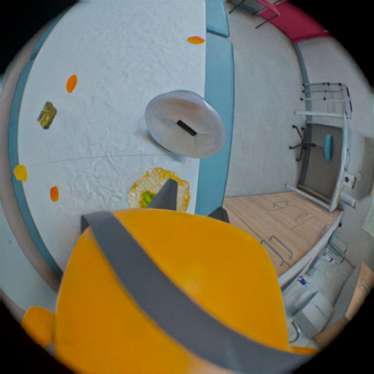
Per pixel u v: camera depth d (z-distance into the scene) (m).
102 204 0.253
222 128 0.151
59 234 0.242
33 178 0.176
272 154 1.191
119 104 0.196
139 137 0.230
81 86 0.155
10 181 0.146
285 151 1.234
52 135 0.169
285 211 0.861
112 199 0.256
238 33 0.606
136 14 0.095
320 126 0.983
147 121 0.184
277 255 0.455
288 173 1.372
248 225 0.702
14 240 0.128
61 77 0.124
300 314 0.307
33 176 0.175
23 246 0.170
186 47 0.175
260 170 1.213
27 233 0.210
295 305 0.403
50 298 0.187
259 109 0.978
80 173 0.218
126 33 0.125
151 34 0.143
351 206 0.554
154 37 0.148
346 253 0.536
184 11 0.113
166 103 0.141
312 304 0.310
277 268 0.386
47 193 0.202
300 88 0.984
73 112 0.171
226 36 0.179
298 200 1.089
